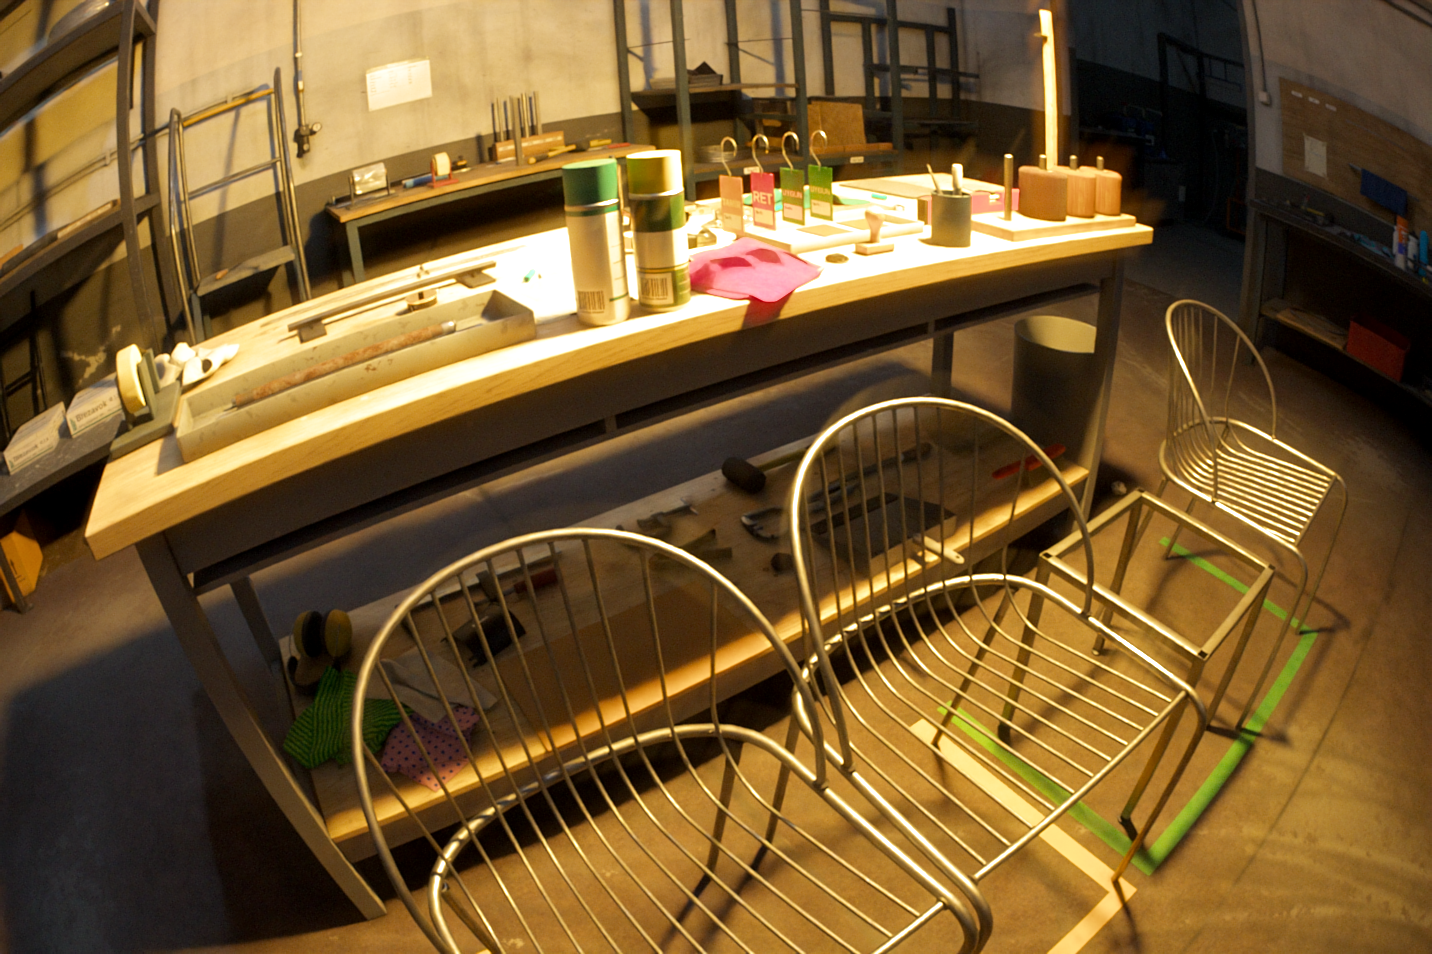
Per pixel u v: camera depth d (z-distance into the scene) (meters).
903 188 1.678
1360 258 2.201
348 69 2.602
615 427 1.055
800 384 2.907
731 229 1.002
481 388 0.833
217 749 1.458
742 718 1.558
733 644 1.377
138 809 1.257
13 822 1.068
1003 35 4.029
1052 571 1.228
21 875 0.928
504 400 0.917
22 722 1.405
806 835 0.831
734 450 2.502
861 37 3.914
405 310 1.091
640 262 0.931
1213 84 5.540
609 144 3.223
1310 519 1.202
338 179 2.840
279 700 1.299
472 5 2.757
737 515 1.733
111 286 2.355
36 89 1.408
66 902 0.937
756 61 3.667
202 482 0.680
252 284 2.815
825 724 1.528
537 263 1.241
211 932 1.027
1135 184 5.091
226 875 1.160
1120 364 3.016
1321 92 2.268
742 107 3.711
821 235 1.263
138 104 2.025
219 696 0.825
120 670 1.665
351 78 2.634
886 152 3.684
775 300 0.981
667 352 1.016
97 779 1.303
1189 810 1.200
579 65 3.196
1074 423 2.065
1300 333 3.145
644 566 0.834
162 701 1.577
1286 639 1.538
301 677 1.334
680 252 0.927
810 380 2.934
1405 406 2.585
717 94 3.652
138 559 2.160
